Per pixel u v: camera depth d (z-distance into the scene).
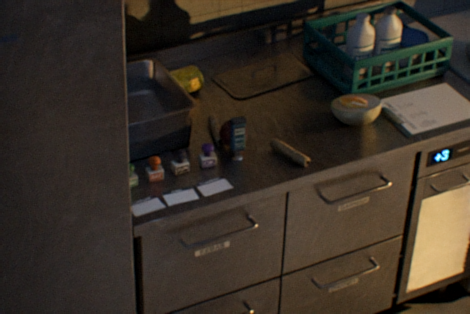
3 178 2.442
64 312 2.770
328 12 3.657
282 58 3.513
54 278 2.688
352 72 3.318
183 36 3.453
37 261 2.630
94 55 2.381
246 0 3.497
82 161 2.529
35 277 2.655
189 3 3.393
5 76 2.297
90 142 2.510
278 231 3.049
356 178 3.089
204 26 3.472
